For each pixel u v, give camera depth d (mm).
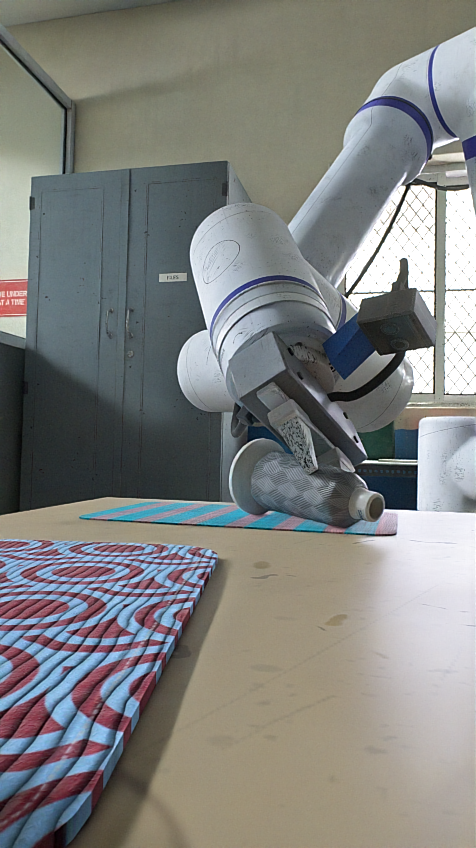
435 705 127
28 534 345
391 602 211
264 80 3112
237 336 473
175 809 89
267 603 206
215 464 2578
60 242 2782
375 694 132
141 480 2648
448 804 92
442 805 91
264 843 82
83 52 3346
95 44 3332
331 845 82
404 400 642
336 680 139
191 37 3210
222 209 579
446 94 899
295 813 89
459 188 1039
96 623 167
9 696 118
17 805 83
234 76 3148
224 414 2618
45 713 111
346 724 117
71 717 110
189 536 352
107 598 194
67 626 164
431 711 124
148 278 2680
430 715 122
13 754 96
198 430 2600
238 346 467
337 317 566
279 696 130
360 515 376
